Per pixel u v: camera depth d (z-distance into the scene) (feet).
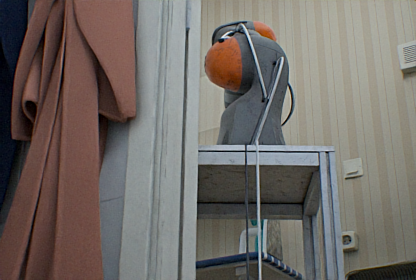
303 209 6.523
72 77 4.380
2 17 5.153
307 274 6.238
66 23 4.621
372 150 8.906
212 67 6.498
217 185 6.211
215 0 11.555
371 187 8.706
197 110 4.751
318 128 9.473
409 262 7.815
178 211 4.270
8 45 5.031
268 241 8.091
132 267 3.955
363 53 9.575
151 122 4.339
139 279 3.894
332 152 5.553
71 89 4.332
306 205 6.323
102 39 4.499
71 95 4.307
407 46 9.097
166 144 4.260
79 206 3.938
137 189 4.175
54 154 4.142
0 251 3.994
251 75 6.435
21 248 3.917
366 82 9.362
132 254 3.993
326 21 10.141
